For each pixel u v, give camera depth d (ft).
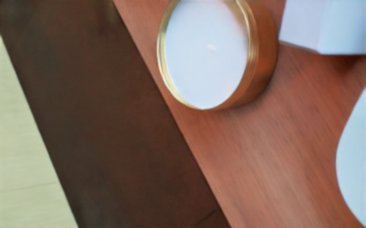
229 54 1.379
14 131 8.919
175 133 6.831
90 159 8.191
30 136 9.036
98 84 7.920
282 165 1.384
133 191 7.507
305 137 1.330
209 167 1.565
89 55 8.032
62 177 8.788
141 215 7.418
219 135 1.530
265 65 1.347
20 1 9.392
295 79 1.339
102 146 7.951
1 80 9.380
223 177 1.530
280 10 1.356
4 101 9.158
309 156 1.325
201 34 1.443
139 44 1.749
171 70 1.534
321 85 1.288
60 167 8.811
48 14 8.769
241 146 1.476
